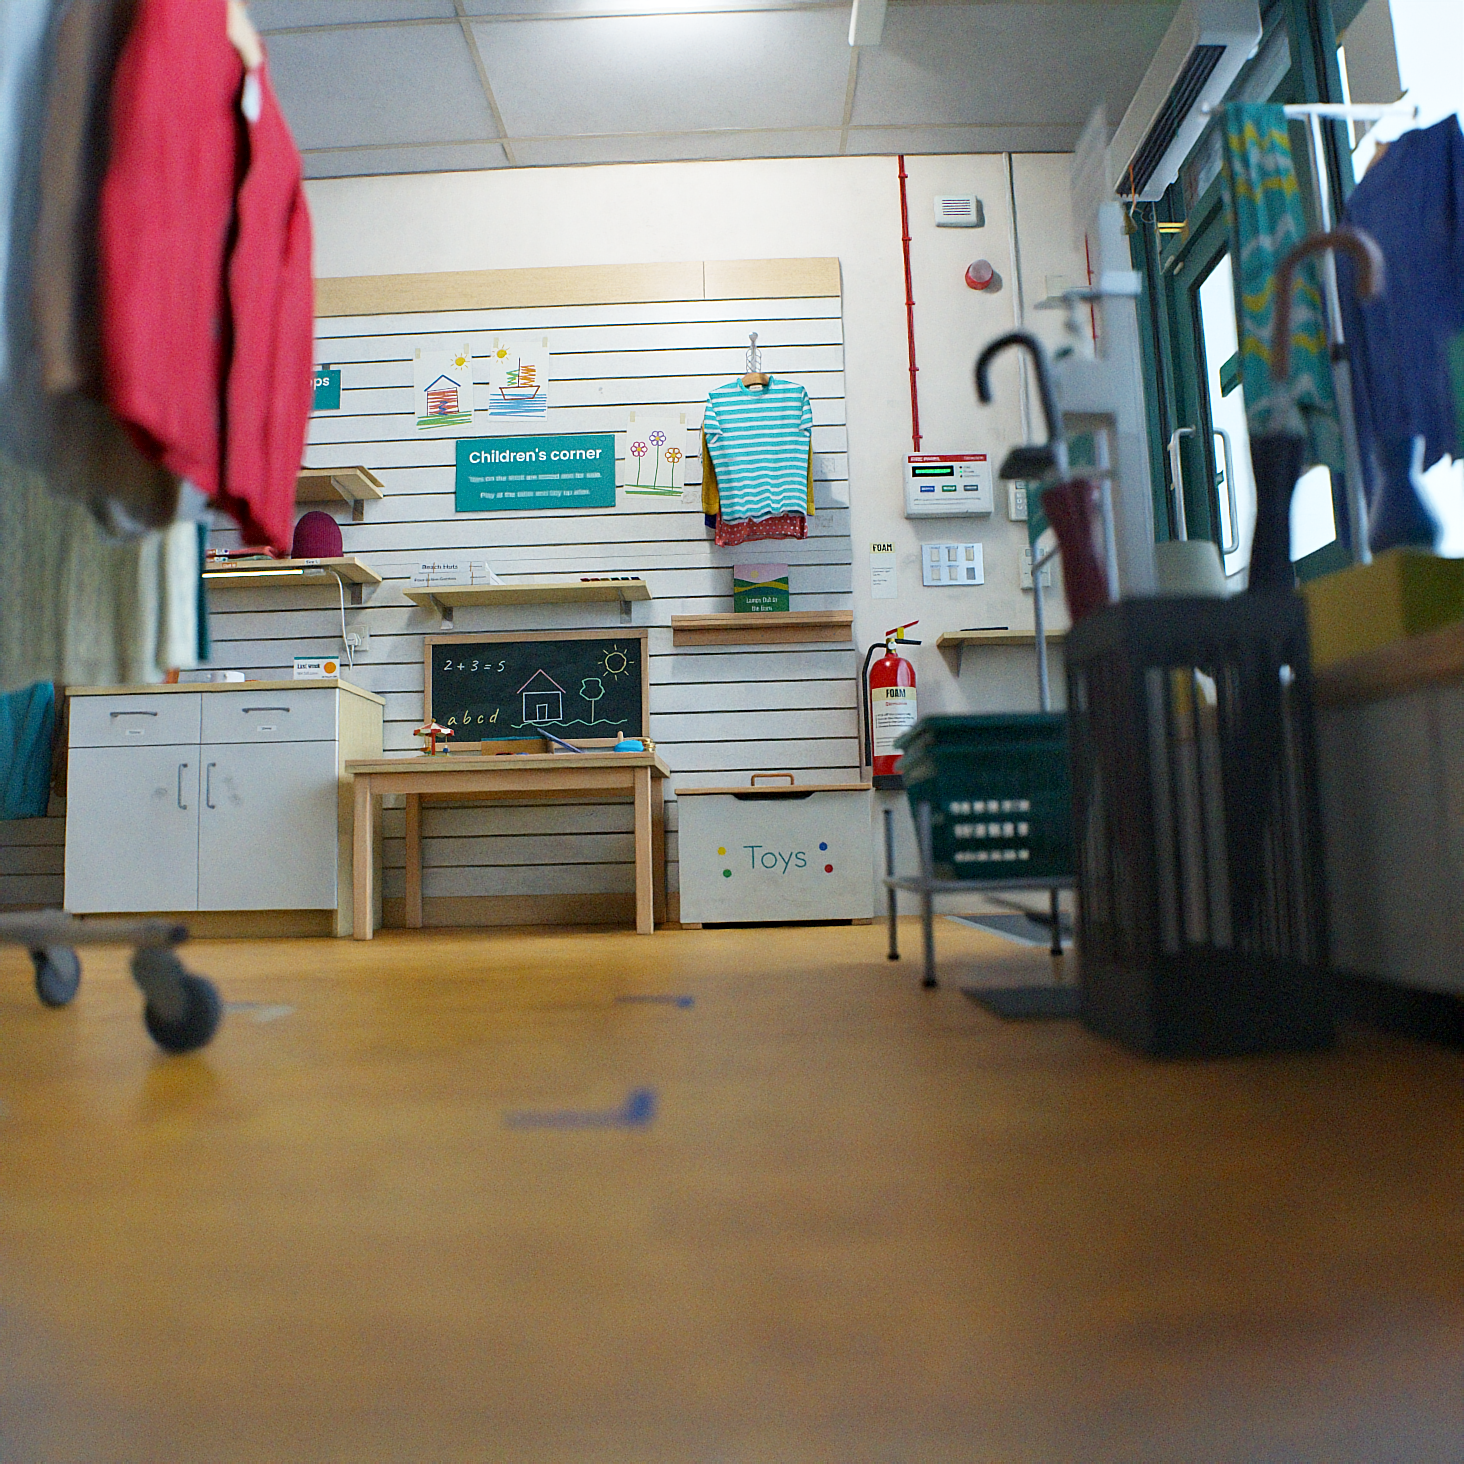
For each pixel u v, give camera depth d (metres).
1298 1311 0.515
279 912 3.382
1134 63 0.057
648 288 3.949
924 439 3.907
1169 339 0.056
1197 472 0.055
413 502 3.892
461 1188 0.763
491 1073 1.176
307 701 3.380
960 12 3.295
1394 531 1.475
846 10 3.284
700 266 3.955
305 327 1.659
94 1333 0.521
